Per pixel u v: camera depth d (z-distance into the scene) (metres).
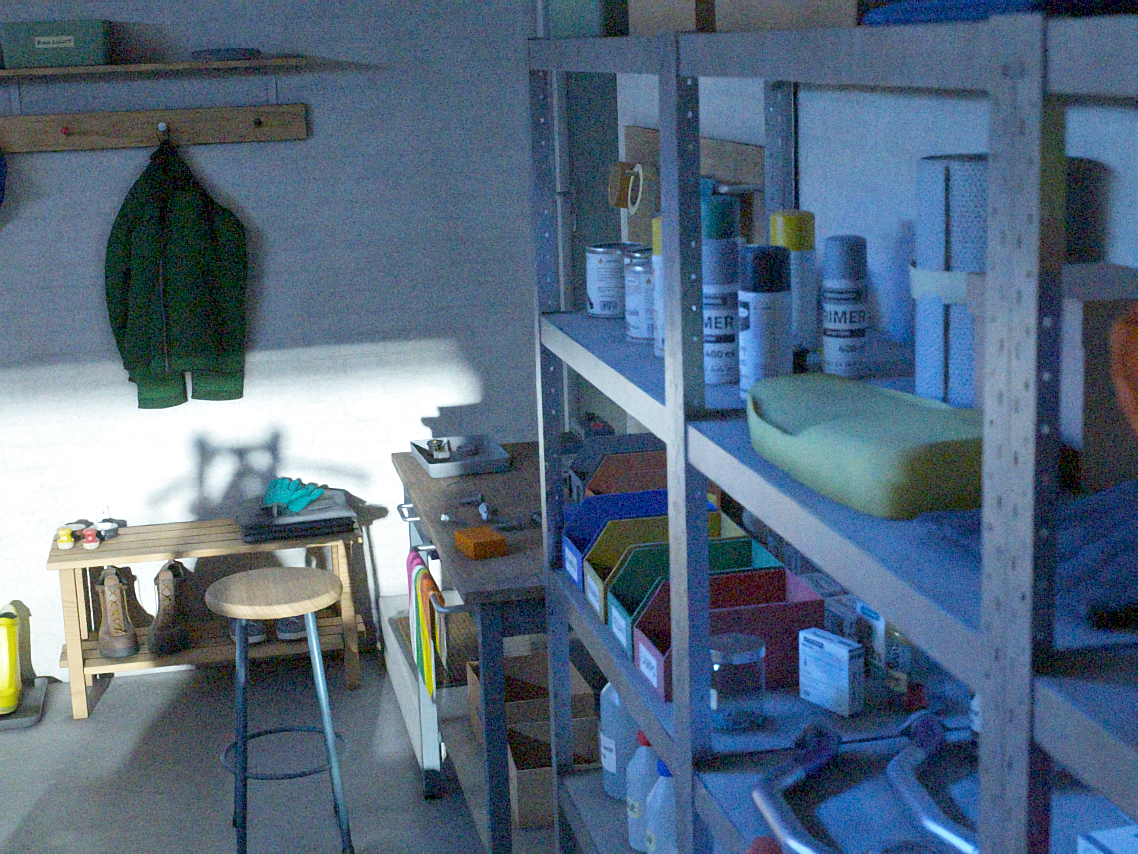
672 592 2.222
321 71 5.052
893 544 1.578
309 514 4.995
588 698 4.036
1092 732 1.165
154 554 4.884
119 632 4.978
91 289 5.040
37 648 5.210
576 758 3.982
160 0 4.925
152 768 4.586
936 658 1.414
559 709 3.158
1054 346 1.239
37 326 5.030
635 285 2.639
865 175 2.719
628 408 2.393
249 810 4.310
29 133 4.903
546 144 2.953
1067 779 2.142
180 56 4.965
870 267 2.728
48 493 5.128
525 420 5.378
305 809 4.304
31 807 4.373
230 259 5.038
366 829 4.182
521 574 3.203
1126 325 1.119
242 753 3.954
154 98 4.973
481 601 3.122
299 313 5.175
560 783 3.129
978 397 1.913
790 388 2.049
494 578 3.185
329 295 5.182
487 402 5.343
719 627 2.433
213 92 5.002
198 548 4.920
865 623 2.515
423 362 5.279
